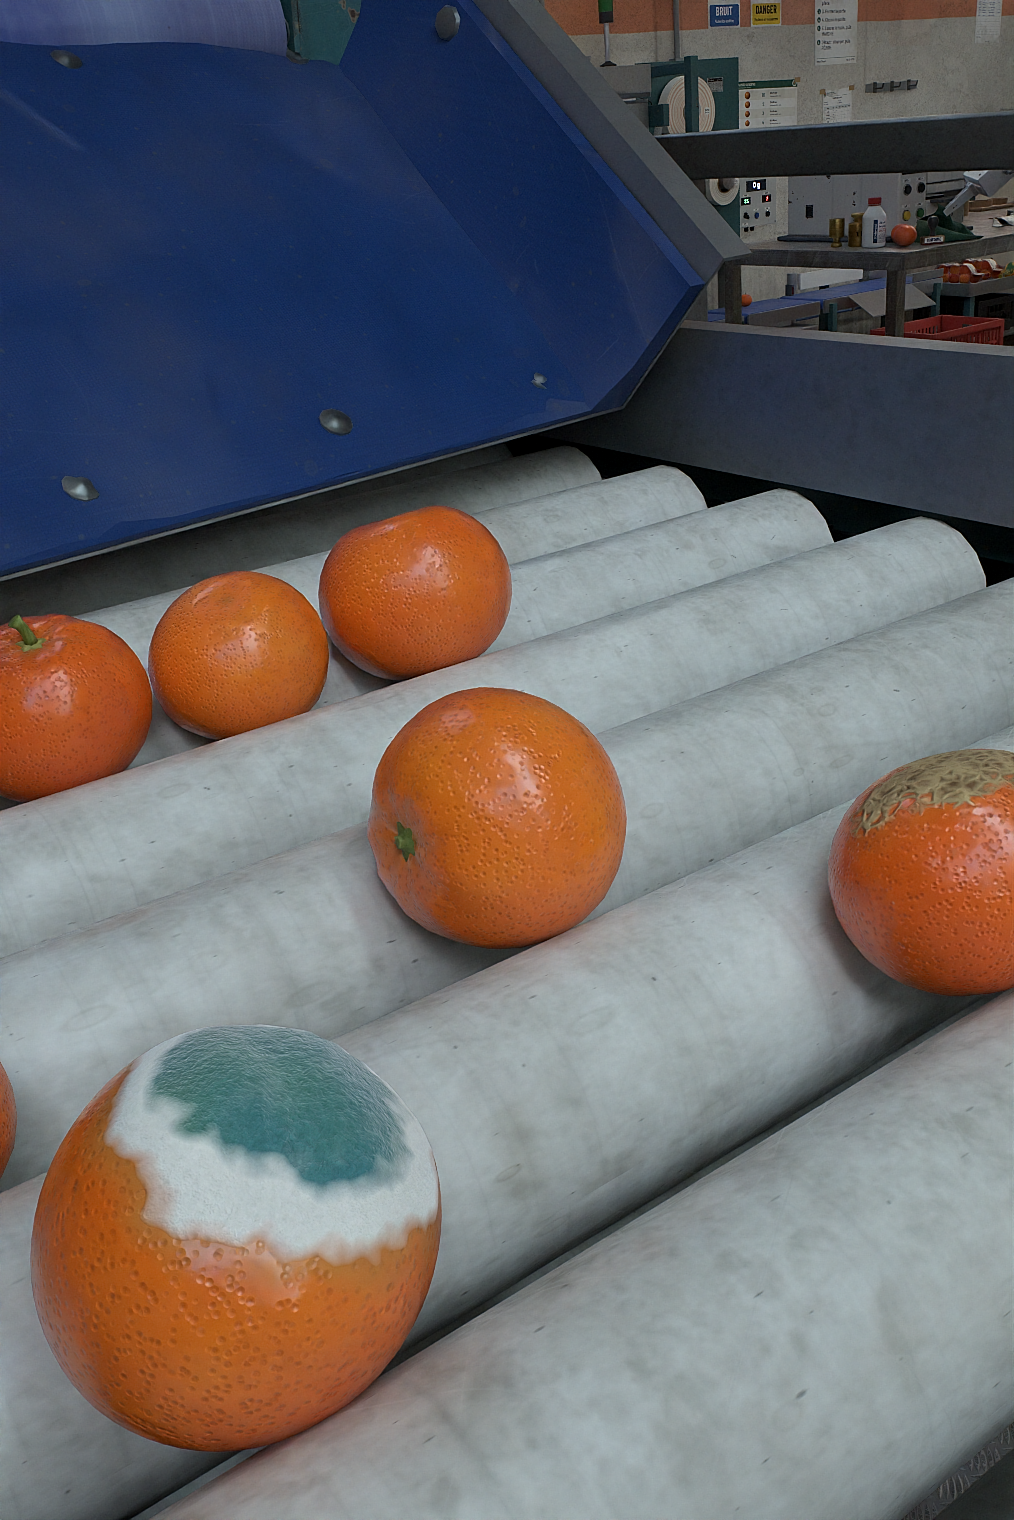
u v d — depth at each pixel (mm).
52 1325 179
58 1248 178
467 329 622
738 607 468
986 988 262
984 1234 209
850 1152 218
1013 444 502
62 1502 203
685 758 364
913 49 7143
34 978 283
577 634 447
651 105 5449
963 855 252
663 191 612
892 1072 240
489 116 661
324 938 305
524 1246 248
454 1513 168
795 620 474
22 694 363
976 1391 202
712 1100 268
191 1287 171
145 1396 174
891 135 1119
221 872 364
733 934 282
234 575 415
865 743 390
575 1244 264
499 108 656
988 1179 214
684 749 366
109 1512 211
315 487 539
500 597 437
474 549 429
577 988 266
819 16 6713
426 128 686
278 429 536
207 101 642
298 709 413
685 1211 212
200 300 563
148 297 553
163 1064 192
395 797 286
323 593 437
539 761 276
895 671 406
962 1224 208
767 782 371
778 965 281
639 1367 184
